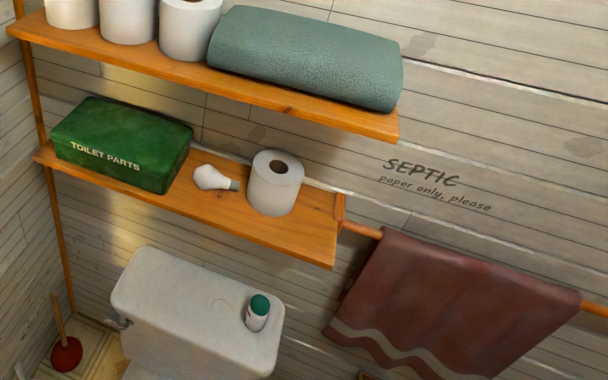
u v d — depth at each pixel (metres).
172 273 1.243
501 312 0.833
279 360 1.439
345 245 1.021
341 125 0.610
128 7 0.698
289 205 0.858
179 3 0.673
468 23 0.654
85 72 1.028
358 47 0.639
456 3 0.645
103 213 1.343
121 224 1.339
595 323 0.870
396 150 0.824
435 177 0.824
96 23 0.796
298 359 1.383
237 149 0.979
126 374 1.338
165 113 1.002
